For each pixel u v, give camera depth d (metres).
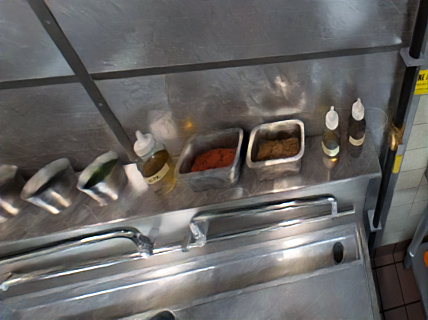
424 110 0.798
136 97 0.546
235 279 0.824
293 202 0.659
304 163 0.652
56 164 0.559
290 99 0.636
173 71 0.529
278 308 0.730
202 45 0.513
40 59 0.465
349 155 0.674
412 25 0.590
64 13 0.433
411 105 0.773
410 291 1.273
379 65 0.635
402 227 1.246
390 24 0.577
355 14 0.545
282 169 0.595
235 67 0.556
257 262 0.862
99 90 0.521
